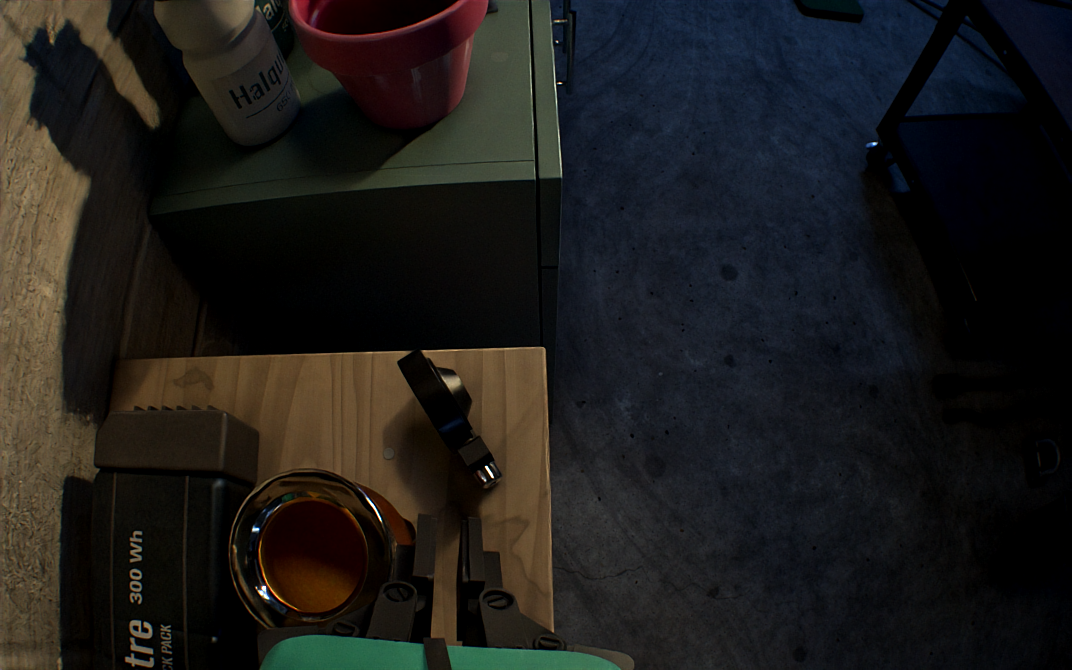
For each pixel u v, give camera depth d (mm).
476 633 189
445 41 385
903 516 1194
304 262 575
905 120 1322
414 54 381
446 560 377
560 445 1285
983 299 1117
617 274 1409
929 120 1327
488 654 155
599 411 1306
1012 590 1105
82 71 357
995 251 1196
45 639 299
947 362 1309
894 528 1187
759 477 1245
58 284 358
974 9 873
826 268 1401
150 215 475
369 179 472
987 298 1102
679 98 1583
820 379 1310
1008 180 1266
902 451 1244
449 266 595
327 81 513
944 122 1326
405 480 394
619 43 1659
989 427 1247
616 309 1381
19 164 303
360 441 404
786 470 1247
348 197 478
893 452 1245
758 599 1159
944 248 1226
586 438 1288
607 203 1473
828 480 1234
